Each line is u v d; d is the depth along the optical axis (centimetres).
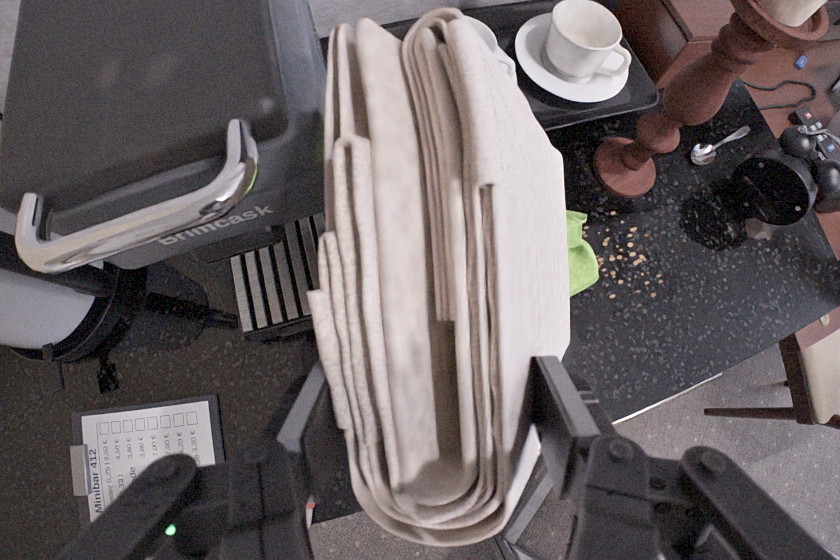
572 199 39.6
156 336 34.2
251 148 10.9
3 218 22.9
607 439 7.5
